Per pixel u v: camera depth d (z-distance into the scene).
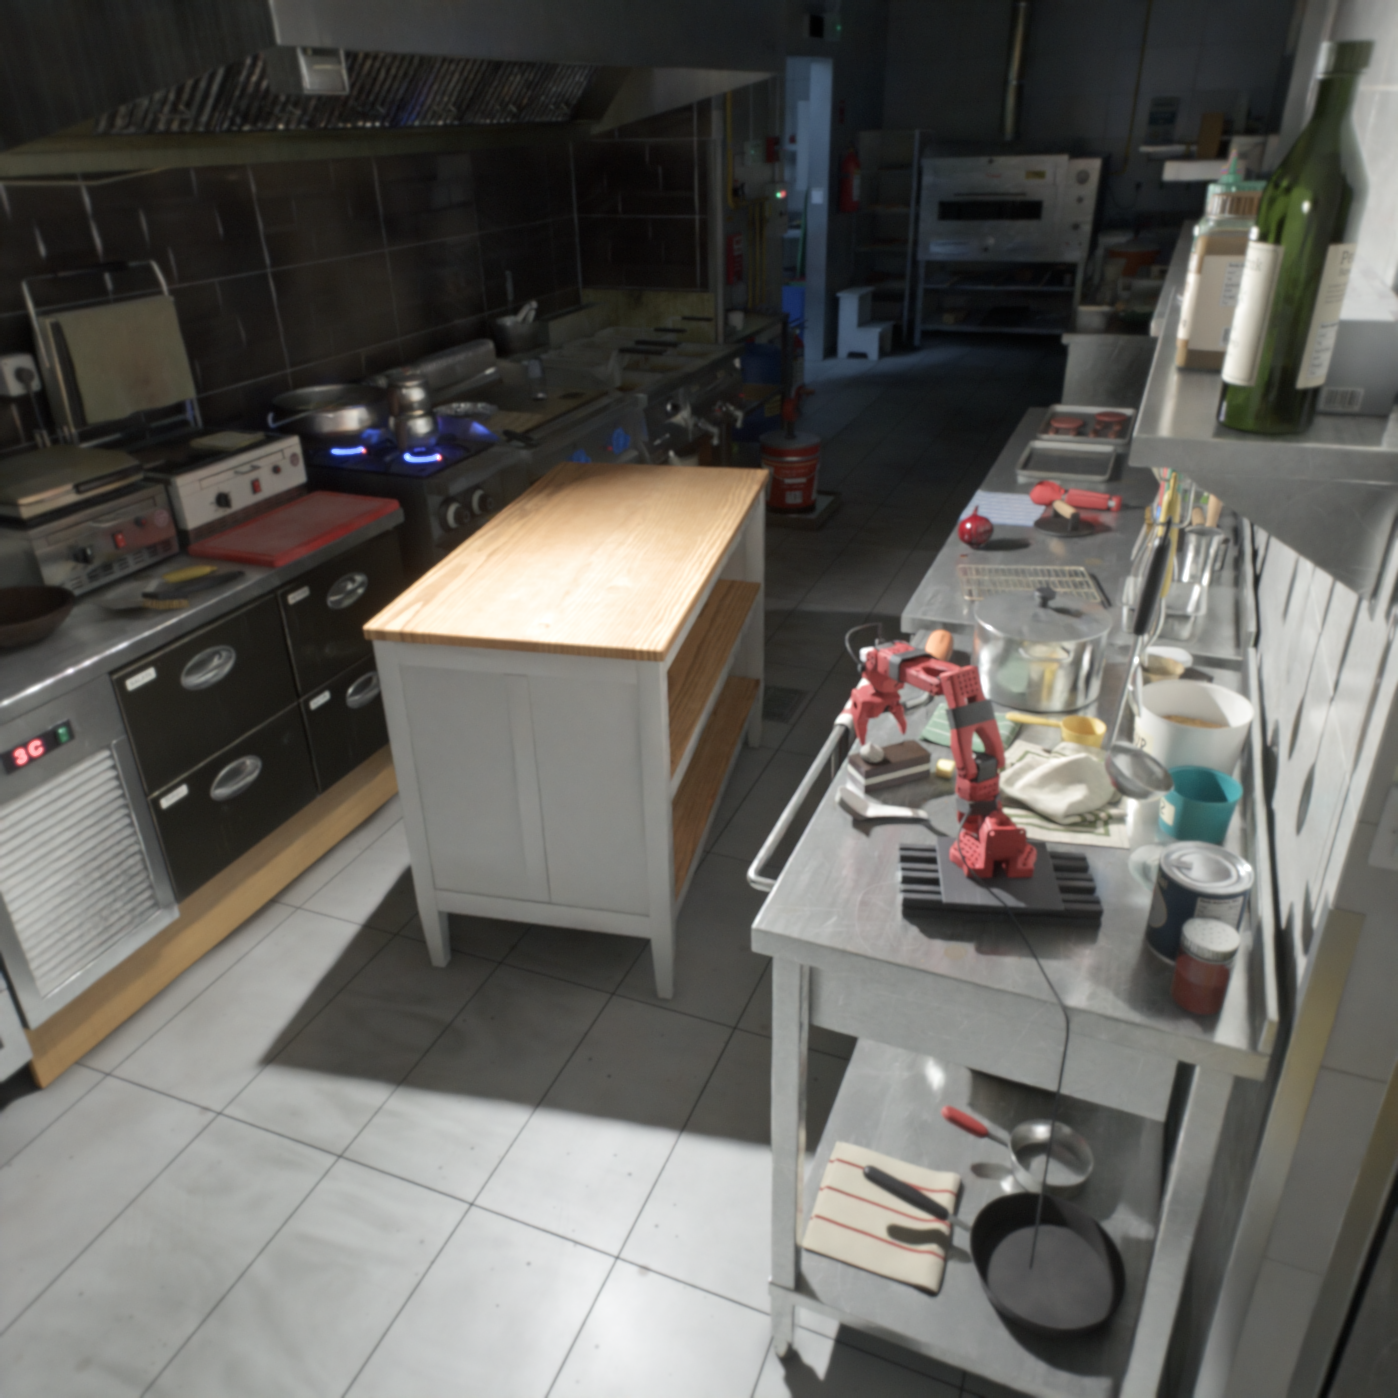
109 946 2.451
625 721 2.264
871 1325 1.715
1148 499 2.950
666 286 5.144
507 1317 1.923
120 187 2.995
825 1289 1.758
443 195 4.248
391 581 3.138
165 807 2.515
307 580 2.823
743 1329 1.893
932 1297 1.744
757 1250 2.020
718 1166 2.180
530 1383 1.825
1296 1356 1.379
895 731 1.891
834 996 1.522
